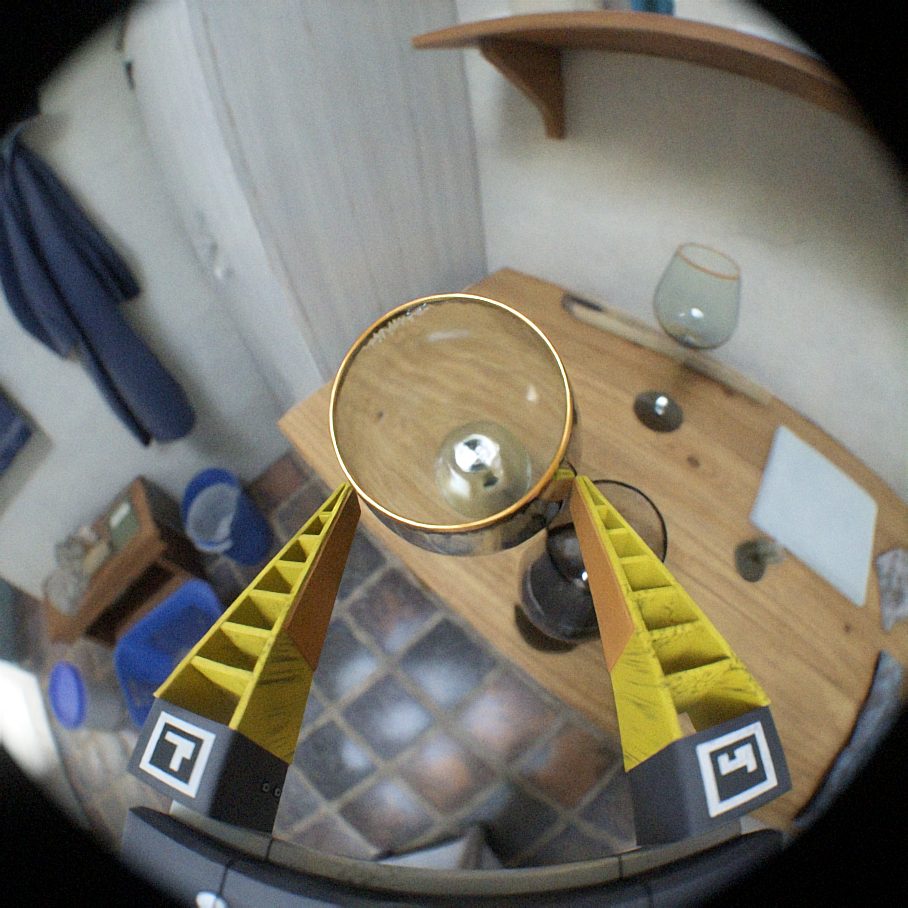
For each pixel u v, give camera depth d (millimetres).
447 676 1005
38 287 474
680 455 411
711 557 327
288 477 1554
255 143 329
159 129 447
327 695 990
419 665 1036
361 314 616
